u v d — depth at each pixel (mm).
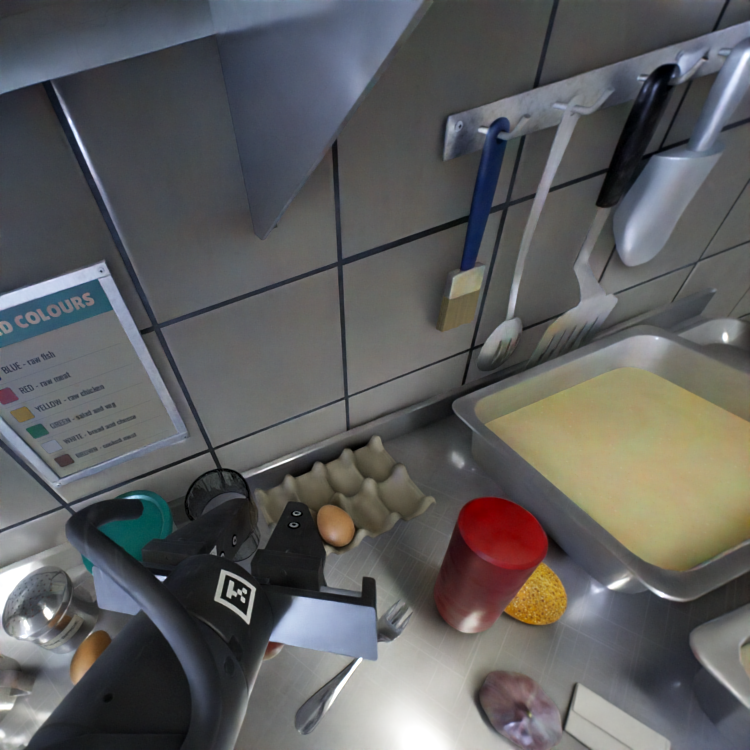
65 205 286
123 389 397
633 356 532
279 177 231
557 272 499
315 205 345
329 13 131
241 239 343
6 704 423
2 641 487
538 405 527
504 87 332
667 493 412
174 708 112
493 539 263
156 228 315
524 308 523
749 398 443
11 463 418
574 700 340
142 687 114
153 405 422
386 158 338
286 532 225
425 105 321
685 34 353
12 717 423
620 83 355
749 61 348
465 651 385
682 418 470
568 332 508
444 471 533
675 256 555
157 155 284
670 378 510
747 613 290
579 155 398
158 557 205
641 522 396
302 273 385
